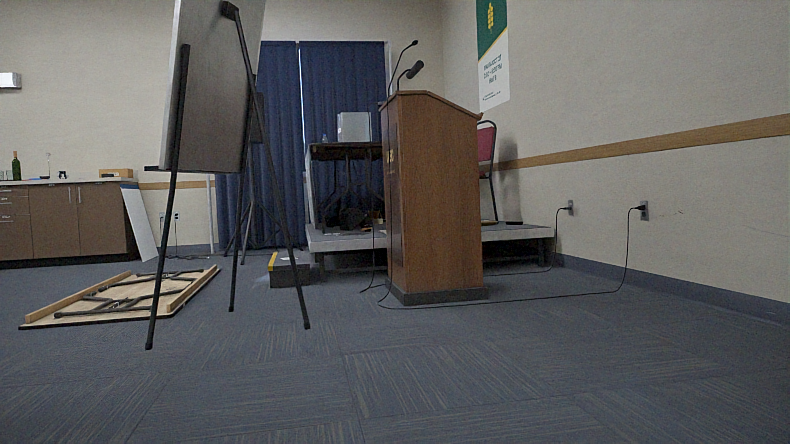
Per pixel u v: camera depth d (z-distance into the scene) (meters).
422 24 6.718
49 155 5.898
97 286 3.718
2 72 5.910
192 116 2.333
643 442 1.262
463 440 1.314
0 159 5.944
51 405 1.672
